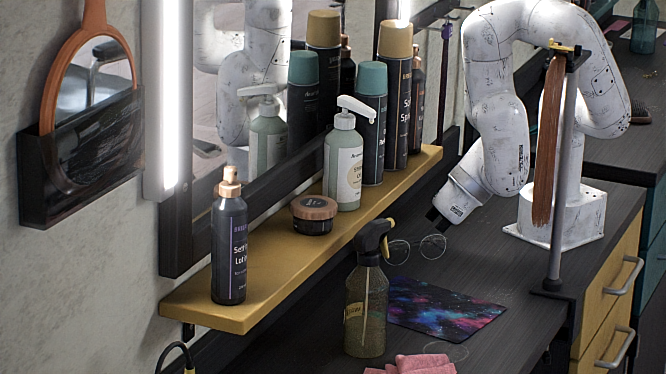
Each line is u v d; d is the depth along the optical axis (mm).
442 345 2232
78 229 1739
